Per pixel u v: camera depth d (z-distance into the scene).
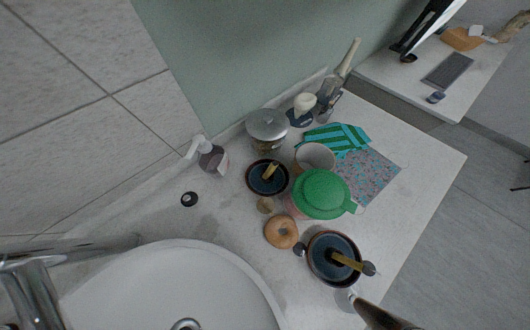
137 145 0.329
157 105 0.296
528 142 1.474
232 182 0.491
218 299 0.348
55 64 0.180
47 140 0.224
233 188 0.483
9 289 0.195
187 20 0.240
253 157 0.531
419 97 0.866
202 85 0.340
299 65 0.542
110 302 0.328
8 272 0.198
